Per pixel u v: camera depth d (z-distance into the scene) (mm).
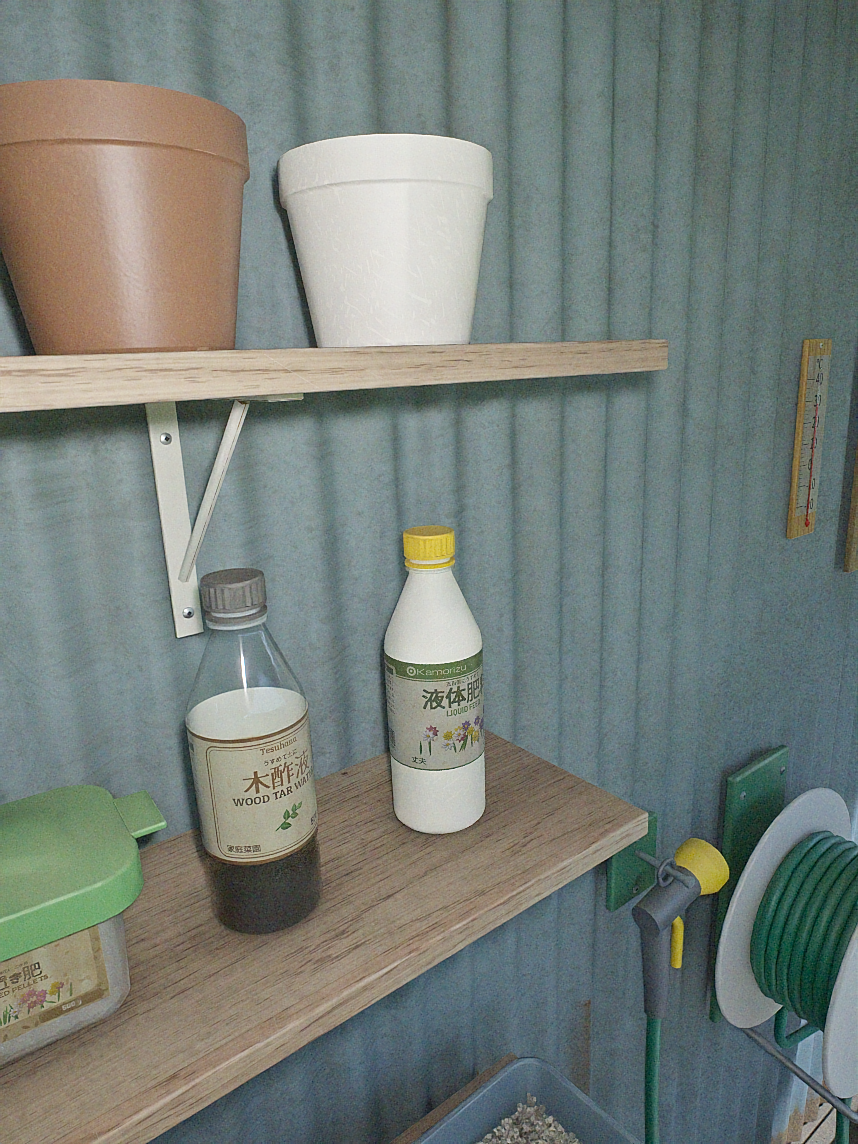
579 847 511
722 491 926
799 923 948
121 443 482
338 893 476
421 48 560
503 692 741
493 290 642
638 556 829
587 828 532
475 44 594
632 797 913
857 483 1095
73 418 476
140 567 504
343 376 331
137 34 454
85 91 291
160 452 482
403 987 737
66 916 348
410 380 352
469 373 372
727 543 944
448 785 518
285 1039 381
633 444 794
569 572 788
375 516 613
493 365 381
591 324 724
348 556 620
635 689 874
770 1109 1390
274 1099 673
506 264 643
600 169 690
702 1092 1226
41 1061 367
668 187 764
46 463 465
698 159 790
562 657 806
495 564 706
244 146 349
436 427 634
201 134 317
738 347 881
